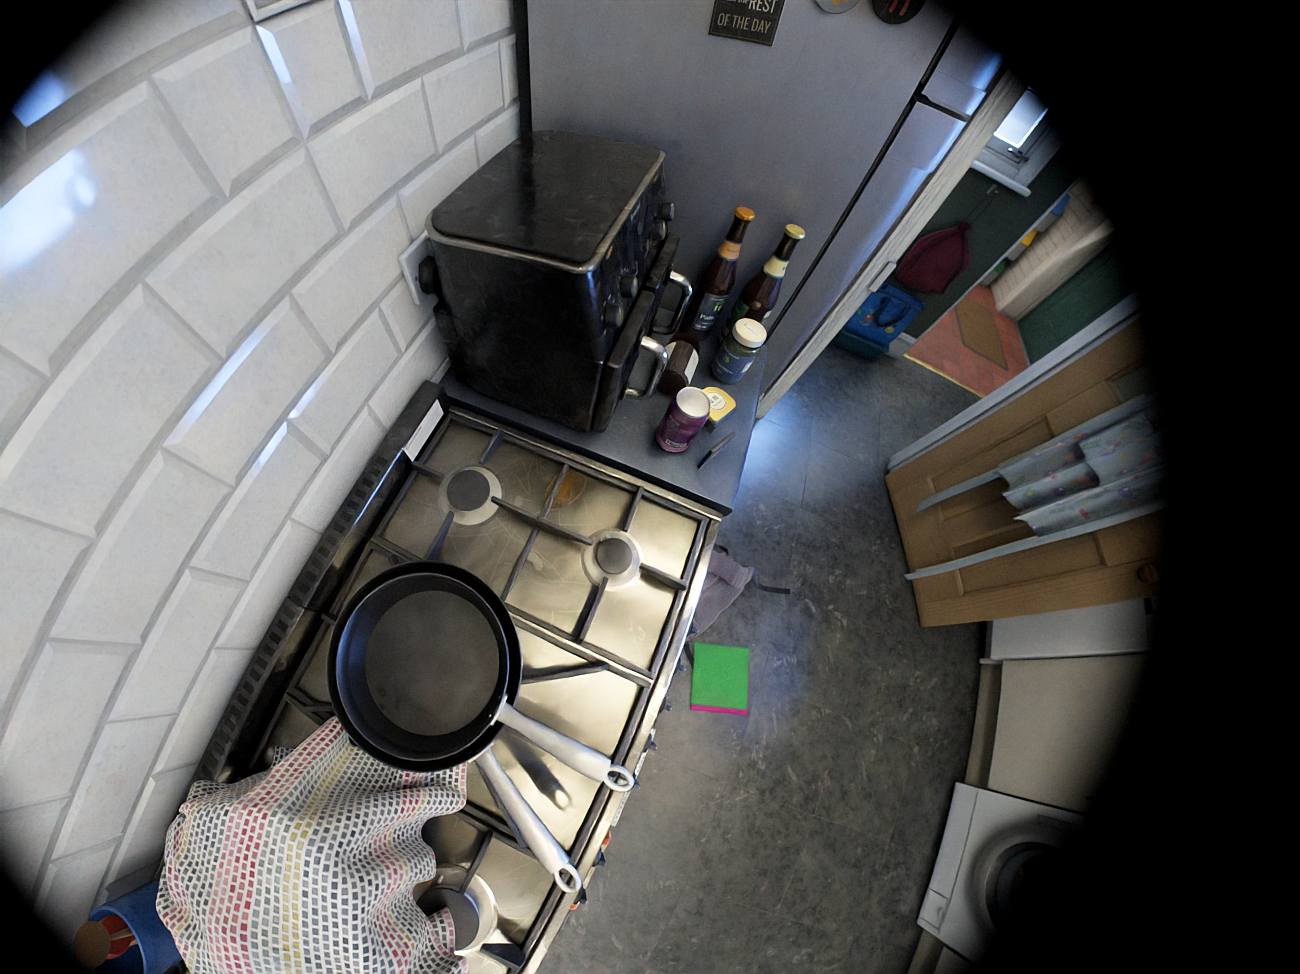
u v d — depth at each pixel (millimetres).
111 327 211
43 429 189
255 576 461
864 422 1638
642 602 556
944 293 1367
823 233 479
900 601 1309
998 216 979
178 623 358
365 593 511
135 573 294
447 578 484
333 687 457
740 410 650
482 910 403
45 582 214
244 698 466
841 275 518
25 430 178
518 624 542
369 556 605
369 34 264
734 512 1509
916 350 1809
